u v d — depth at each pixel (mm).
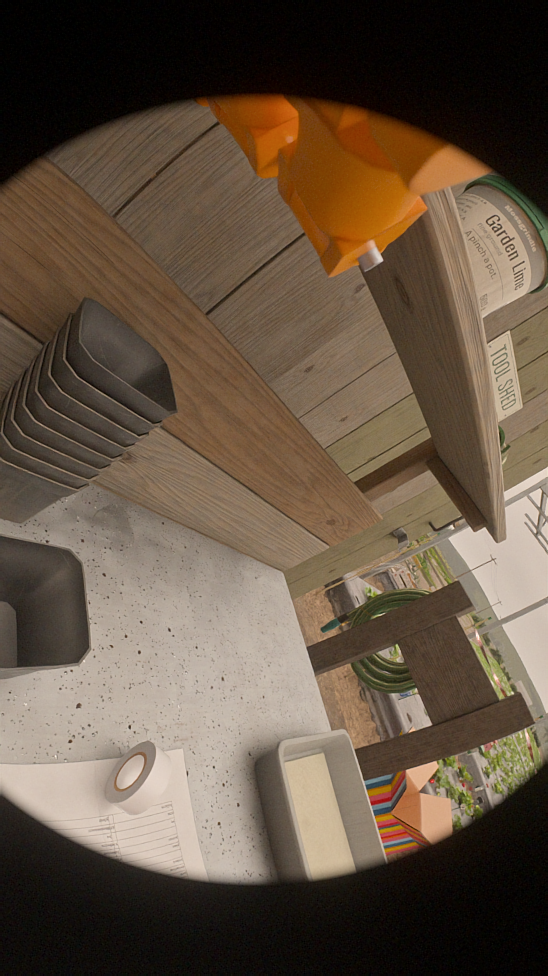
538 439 1100
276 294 430
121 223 332
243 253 384
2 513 306
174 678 383
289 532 658
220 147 297
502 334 800
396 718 2571
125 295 287
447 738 847
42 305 275
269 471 509
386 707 2642
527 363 876
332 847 395
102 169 288
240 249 380
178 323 317
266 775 379
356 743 2344
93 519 414
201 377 367
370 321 743
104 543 408
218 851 288
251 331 461
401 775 1475
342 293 446
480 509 514
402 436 1000
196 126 276
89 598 351
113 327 277
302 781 436
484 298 229
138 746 277
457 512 1324
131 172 297
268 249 387
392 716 2590
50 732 247
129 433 262
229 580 588
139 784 233
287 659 601
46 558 254
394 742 916
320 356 786
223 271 395
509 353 841
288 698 538
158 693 354
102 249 255
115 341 286
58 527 366
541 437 1095
